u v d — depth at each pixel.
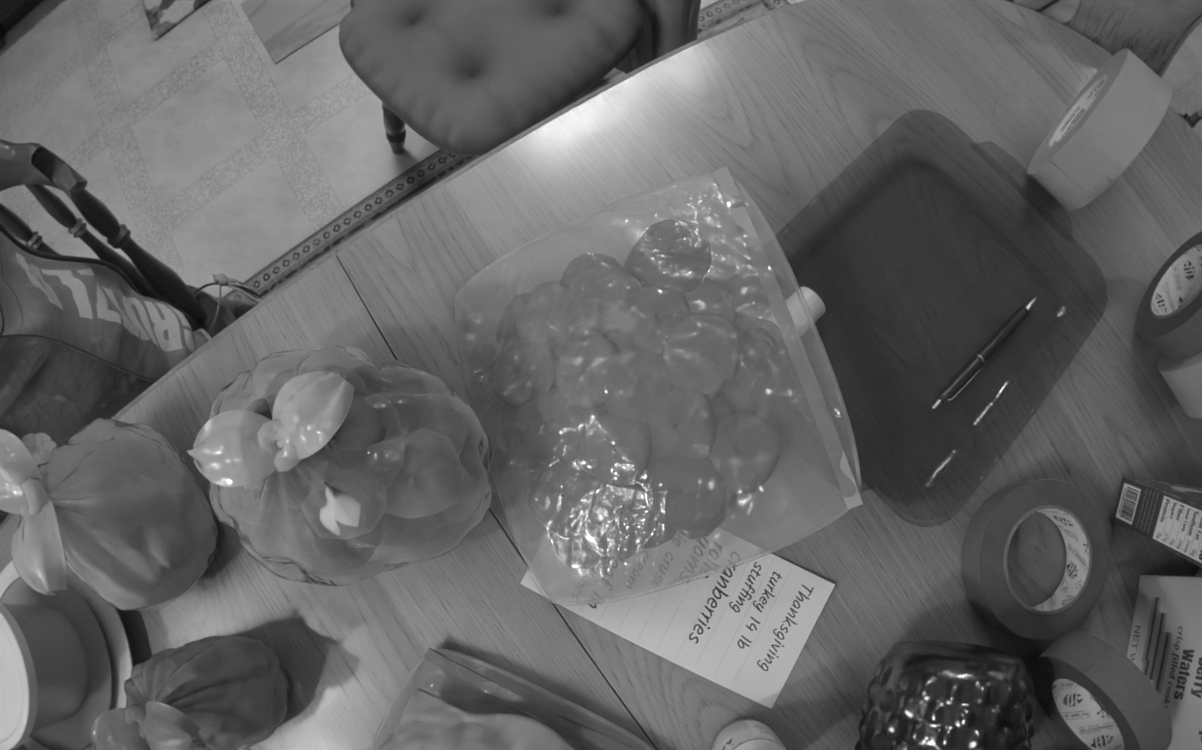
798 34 0.566
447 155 1.372
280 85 1.424
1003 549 0.446
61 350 0.506
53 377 0.518
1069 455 0.491
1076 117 0.507
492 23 0.837
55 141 1.407
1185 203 0.542
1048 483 0.456
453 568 0.472
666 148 0.539
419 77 0.828
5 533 0.467
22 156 0.506
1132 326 0.514
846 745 0.447
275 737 0.443
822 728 0.450
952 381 0.489
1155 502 0.427
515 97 0.821
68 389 0.536
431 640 0.461
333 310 0.510
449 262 0.518
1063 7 0.615
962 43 0.570
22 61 1.475
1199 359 0.423
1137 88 0.404
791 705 0.454
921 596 0.469
